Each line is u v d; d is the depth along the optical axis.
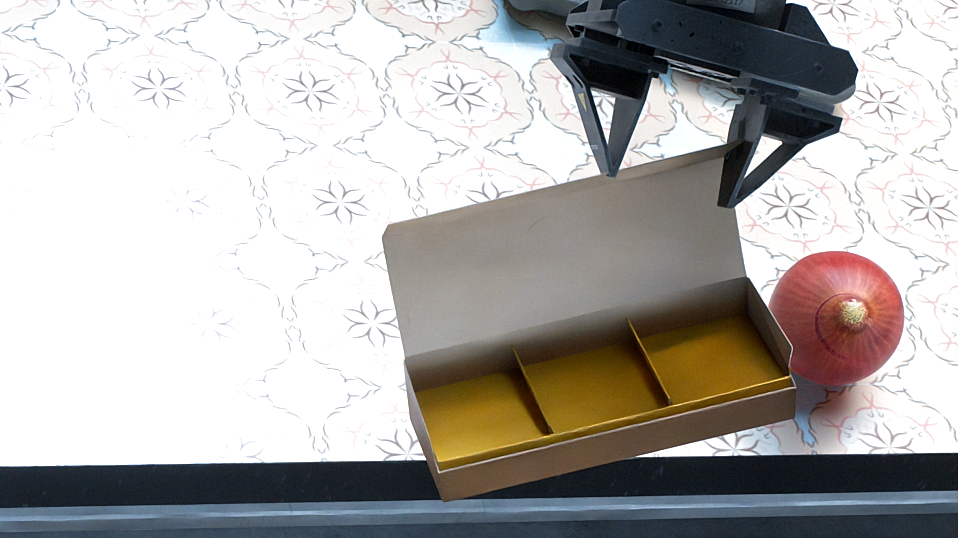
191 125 1.350
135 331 1.248
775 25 1.082
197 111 1.358
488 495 1.253
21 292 1.253
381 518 1.274
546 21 1.452
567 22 1.130
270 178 1.333
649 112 1.414
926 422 1.290
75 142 1.328
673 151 1.396
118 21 1.395
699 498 1.307
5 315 1.241
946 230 1.388
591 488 1.261
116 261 1.277
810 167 1.405
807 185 1.395
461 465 1.120
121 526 1.249
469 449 1.126
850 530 2.309
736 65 1.058
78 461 1.189
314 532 2.212
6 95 1.343
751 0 1.069
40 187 1.302
